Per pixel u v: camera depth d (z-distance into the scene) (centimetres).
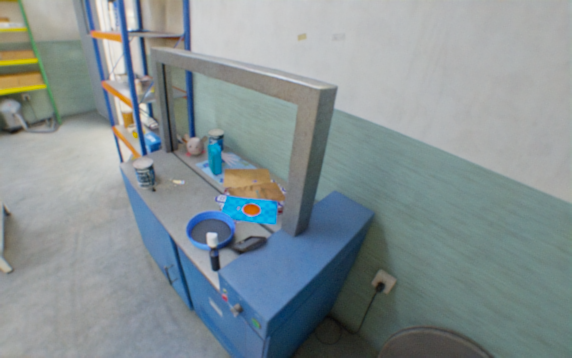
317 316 107.2
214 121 155.9
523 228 61.5
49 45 307.0
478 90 59.3
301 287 62.5
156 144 171.9
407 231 89.5
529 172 56.8
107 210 193.8
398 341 99.0
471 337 82.9
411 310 99.5
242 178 120.6
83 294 130.3
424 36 63.7
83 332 112.9
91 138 301.9
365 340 128.2
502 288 70.2
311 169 66.1
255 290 60.3
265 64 109.9
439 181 75.3
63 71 334.4
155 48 102.7
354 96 86.4
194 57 82.4
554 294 60.0
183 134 195.5
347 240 78.8
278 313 56.4
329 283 87.7
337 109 93.2
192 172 120.5
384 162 87.3
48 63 315.4
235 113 137.9
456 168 70.2
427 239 84.6
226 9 114.0
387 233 96.2
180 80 170.3
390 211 92.1
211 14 123.0
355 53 80.0
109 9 149.1
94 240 165.5
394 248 96.0
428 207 80.7
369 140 88.5
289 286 62.4
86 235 168.0
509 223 63.8
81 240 163.4
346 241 78.4
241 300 59.4
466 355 81.8
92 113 379.8
